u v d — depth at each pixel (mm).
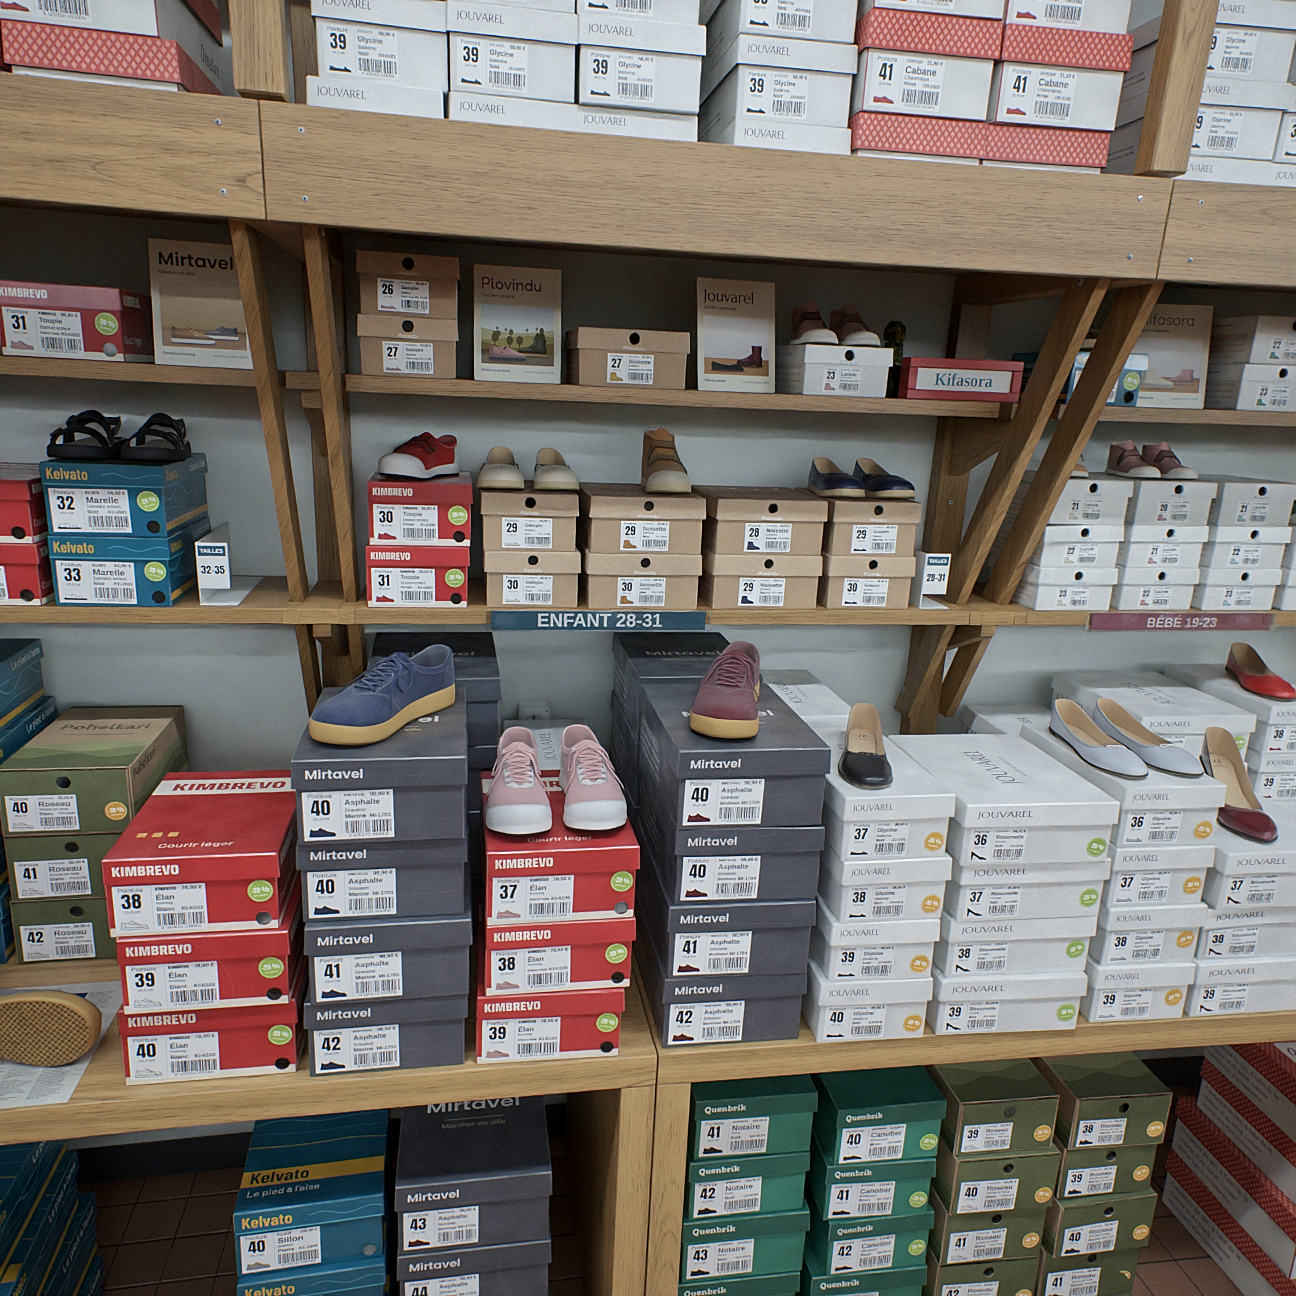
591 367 1761
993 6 1469
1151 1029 1740
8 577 1679
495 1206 1681
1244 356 1969
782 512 1877
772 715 1631
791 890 1559
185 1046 1471
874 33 1453
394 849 1429
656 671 1849
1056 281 1750
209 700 2079
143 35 1312
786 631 2255
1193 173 1611
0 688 1754
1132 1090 1894
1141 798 1620
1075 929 1652
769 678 2122
